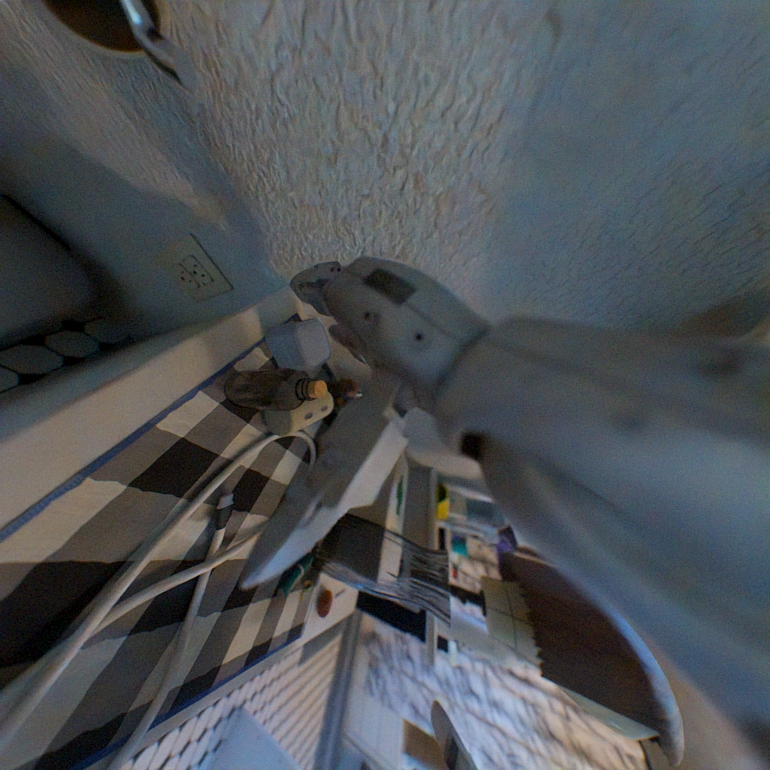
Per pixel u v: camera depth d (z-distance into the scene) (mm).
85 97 153
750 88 91
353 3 99
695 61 89
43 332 347
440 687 1376
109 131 166
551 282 167
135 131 162
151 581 115
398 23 100
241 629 166
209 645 143
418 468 657
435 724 213
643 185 118
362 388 370
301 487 61
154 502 117
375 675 1524
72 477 91
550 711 1232
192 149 161
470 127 118
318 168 150
